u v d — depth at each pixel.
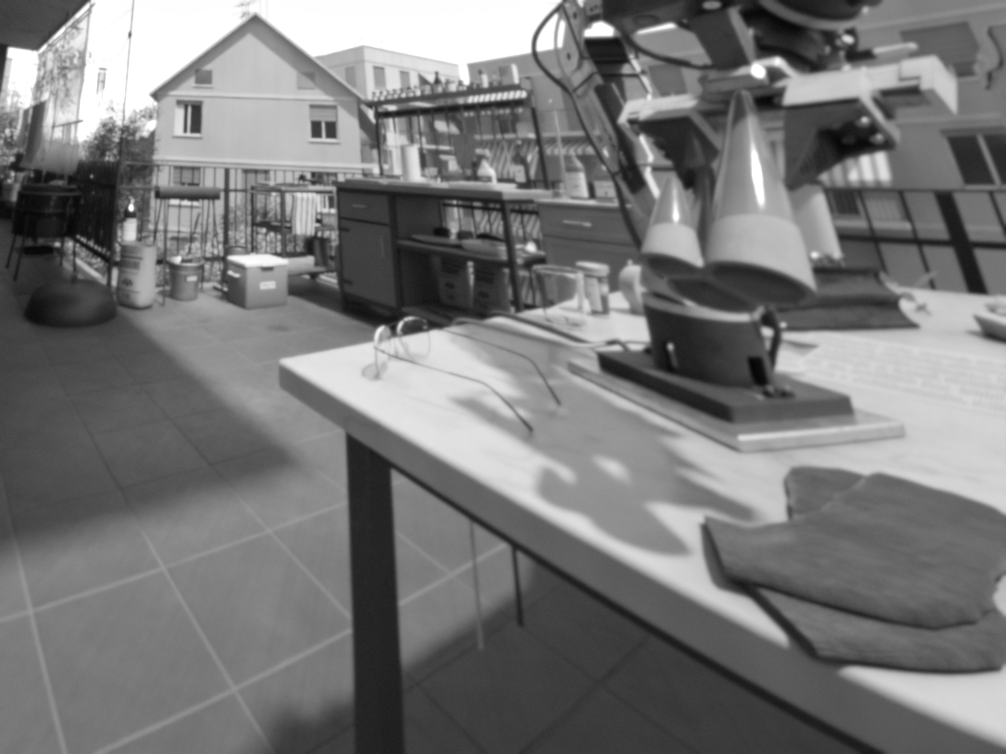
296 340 2.732
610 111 0.575
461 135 3.276
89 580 1.068
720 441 0.376
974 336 0.611
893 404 0.429
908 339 0.613
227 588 1.065
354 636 0.443
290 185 3.965
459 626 0.975
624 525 0.285
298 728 0.772
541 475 0.338
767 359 0.427
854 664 0.184
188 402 1.954
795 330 0.657
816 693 0.188
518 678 0.858
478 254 2.605
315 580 1.096
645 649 0.905
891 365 0.525
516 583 0.646
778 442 0.363
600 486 0.324
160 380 2.146
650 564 0.253
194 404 1.940
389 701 0.412
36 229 3.901
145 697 0.816
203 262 3.561
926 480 0.310
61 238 3.993
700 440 0.381
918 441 0.361
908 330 0.652
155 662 0.883
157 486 1.419
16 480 1.406
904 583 0.210
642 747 0.723
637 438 0.387
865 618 0.200
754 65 0.341
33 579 1.060
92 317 2.831
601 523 0.287
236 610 1.007
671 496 0.311
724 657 0.216
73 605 0.999
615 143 0.564
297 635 0.952
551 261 2.381
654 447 0.373
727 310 0.290
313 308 3.384
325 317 3.185
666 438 0.386
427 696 0.829
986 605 0.193
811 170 0.286
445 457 0.363
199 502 1.357
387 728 0.404
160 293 3.605
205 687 0.839
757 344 0.429
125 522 1.262
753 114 0.319
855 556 0.231
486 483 0.333
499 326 0.673
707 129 0.364
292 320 3.096
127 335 2.692
